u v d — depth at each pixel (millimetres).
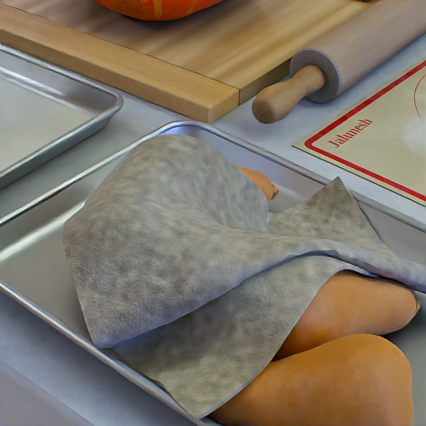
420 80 826
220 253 475
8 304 552
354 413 422
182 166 552
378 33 801
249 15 890
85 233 492
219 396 452
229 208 579
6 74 799
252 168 675
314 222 628
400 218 606
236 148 680
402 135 740
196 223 501
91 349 491
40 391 498
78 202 633
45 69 773
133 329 475
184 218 505
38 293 561
